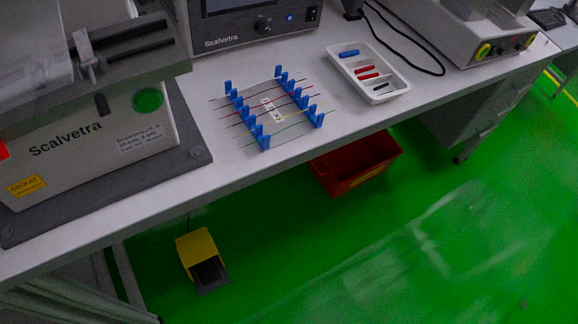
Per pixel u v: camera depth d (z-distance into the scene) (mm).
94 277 878
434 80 622
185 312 1065
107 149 351
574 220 1554
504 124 1931
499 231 1438
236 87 525
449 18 609
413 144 1679
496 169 1677
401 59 645
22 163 282
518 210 1532
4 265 302
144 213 379
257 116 473
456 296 1225
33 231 323
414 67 631
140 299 903
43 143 284
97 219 363
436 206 1472
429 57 672
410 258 1304
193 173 421
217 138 459
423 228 1395
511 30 633
